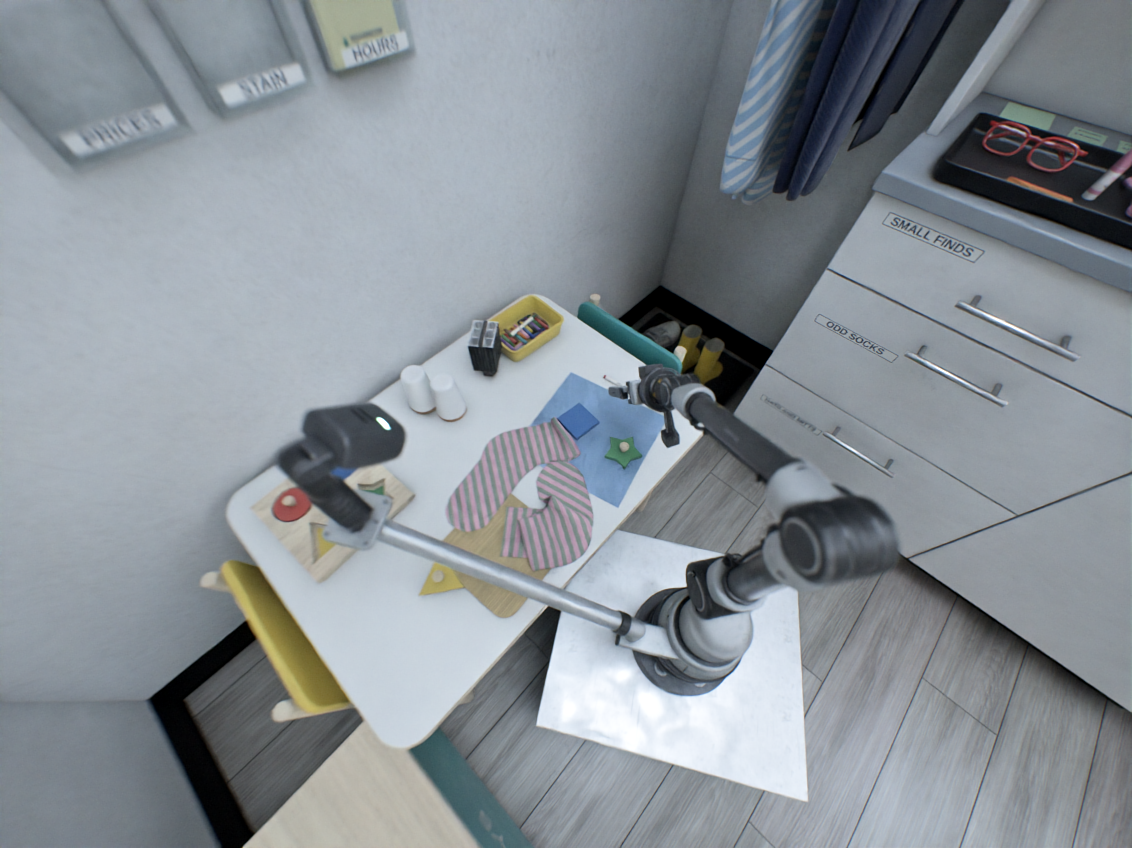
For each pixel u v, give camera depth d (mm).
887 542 318
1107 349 636
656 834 940
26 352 486
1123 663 920
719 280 1515
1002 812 966
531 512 769
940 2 670
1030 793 984
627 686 769
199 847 814
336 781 677
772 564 390
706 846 931
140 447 637
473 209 822
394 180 676
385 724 609
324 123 563
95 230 468
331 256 675
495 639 667
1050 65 759
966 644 1143
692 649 612
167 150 472
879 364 883
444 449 840
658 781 987
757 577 441
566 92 818
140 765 839
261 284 625
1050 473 790
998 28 623
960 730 1044
